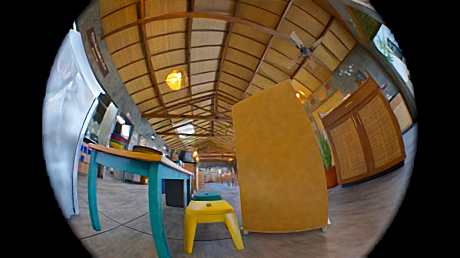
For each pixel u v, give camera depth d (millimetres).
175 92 4226
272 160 607
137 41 1562
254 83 4457
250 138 756
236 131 853
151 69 2512
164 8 1198
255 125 766
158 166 373
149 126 4735
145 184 2953
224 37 3016
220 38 2995
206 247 345
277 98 722
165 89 3764
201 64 3700
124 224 286
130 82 2455
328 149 1097
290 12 1564
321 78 2846
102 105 2312
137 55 1924
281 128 639
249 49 3254
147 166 367
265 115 742
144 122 4175
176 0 1142
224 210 461
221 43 3215
